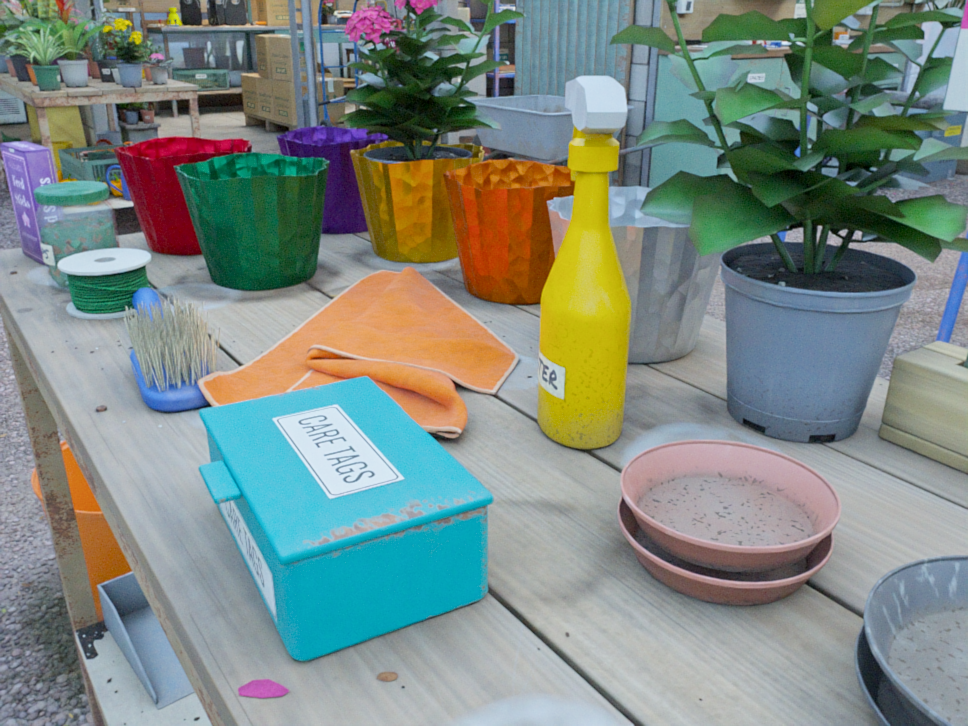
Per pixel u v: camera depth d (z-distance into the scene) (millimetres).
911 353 612
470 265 914
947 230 544
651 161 4862
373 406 524
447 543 428
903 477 579
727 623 441
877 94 566
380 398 535
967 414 571
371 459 462
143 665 1211
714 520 488
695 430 640
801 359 590
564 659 422
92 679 1194
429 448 475
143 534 512
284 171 1033
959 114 5732
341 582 404
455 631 433
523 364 758
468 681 401
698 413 667
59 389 706
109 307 867
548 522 527
